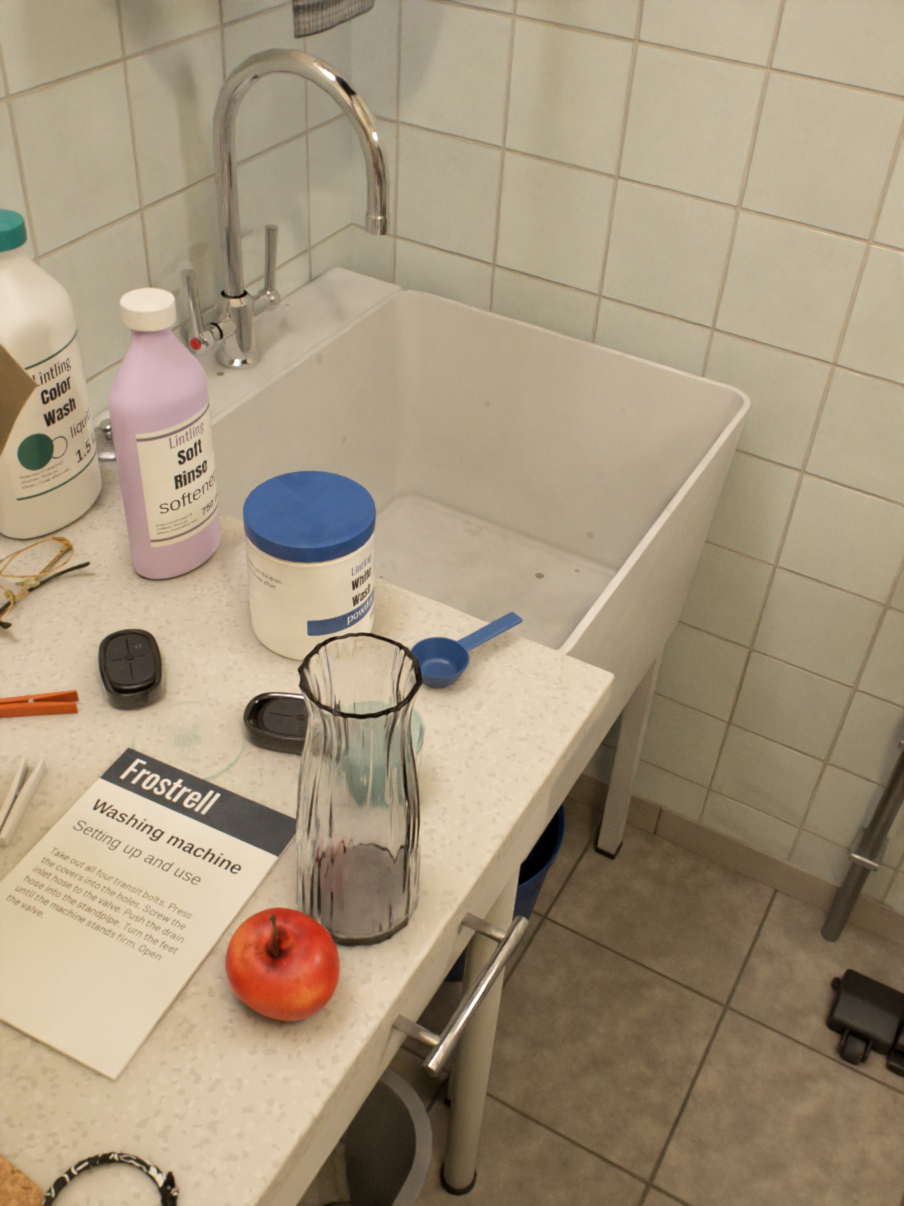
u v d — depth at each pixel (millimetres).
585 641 1073
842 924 1799
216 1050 687
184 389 913
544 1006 1717
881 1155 1575
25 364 939
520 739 889
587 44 1302
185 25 1183
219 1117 656
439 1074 1628
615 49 1290
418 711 906
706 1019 1716
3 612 964
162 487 945
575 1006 1720
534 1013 1708
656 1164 1550
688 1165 1551
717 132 1286
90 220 1166
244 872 778
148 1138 645
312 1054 688
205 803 820
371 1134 1400
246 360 1363
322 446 1486
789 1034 1704
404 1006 803
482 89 1393
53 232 1129
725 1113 1608
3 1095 658
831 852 1800
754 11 1199
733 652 1679
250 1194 626
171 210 1266
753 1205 1515
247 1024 700
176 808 816
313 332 1440
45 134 1077
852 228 1271
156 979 715
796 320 1360
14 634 945
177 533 980
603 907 1855
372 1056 777
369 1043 704
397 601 1003
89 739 864
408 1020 791
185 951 731
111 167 1165
